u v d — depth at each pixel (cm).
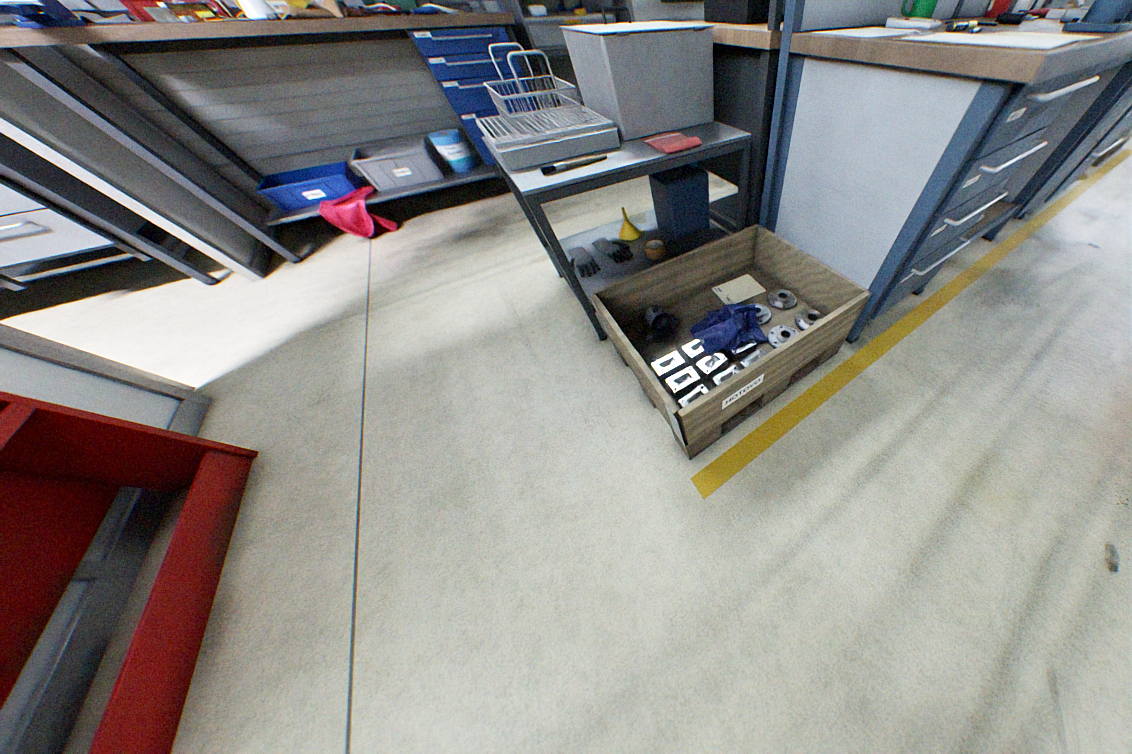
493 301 143.1
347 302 143.6
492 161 184.3
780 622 69.0
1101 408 103.5
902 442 96.4
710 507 84.7
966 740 57.9
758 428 99.9
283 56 157.5
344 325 133.4
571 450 95.7
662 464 92.6
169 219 129.9
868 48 69.3
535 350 123.0
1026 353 119.5
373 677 64.0
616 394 109.0
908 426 99.9
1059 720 59.4
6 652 57.9
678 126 106.7
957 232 103.4
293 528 82.3
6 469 67.4
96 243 125.6
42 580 64.6
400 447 96.9
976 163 69.8
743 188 118.0
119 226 128.9
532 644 67.1
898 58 65.8
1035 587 72.7
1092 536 79.3
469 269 160.1
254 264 156.1
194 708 61.5
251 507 85.8
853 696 61.7
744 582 73.8
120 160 126.2
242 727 59.8
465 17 144.2
